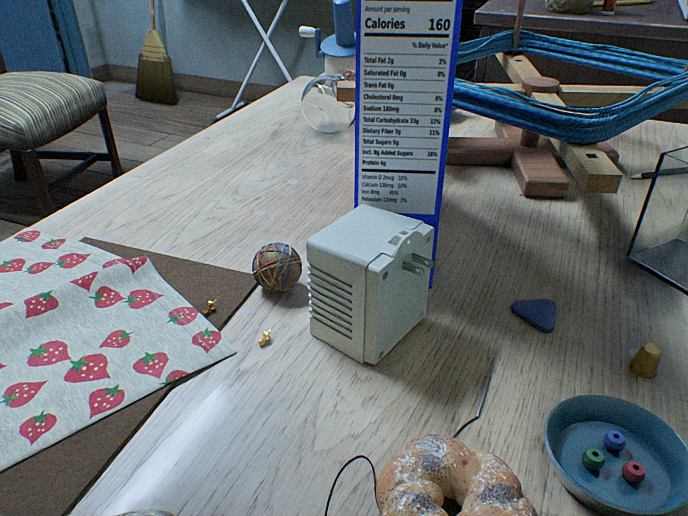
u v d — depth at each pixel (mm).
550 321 450
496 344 436
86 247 544
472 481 309
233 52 3333
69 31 3529
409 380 404
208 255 542
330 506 322
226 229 583
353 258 374
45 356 417
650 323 457
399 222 413
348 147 769
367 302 383
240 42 3279
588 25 919
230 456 350
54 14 3738
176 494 328
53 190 2164
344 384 401
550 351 430
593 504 313
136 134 2980
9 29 3701
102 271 481
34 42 3655
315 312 428
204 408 382
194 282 499
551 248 553
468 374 409
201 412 379
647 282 505
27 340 430
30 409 374
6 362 411
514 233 577
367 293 379
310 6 2995
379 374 409
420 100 403
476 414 376
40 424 364
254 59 3300
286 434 364
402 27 376
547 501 324
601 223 594
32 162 1935
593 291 494
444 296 488
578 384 401
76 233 576
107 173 2570
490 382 403
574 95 668
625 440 357
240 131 820
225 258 538
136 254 538
